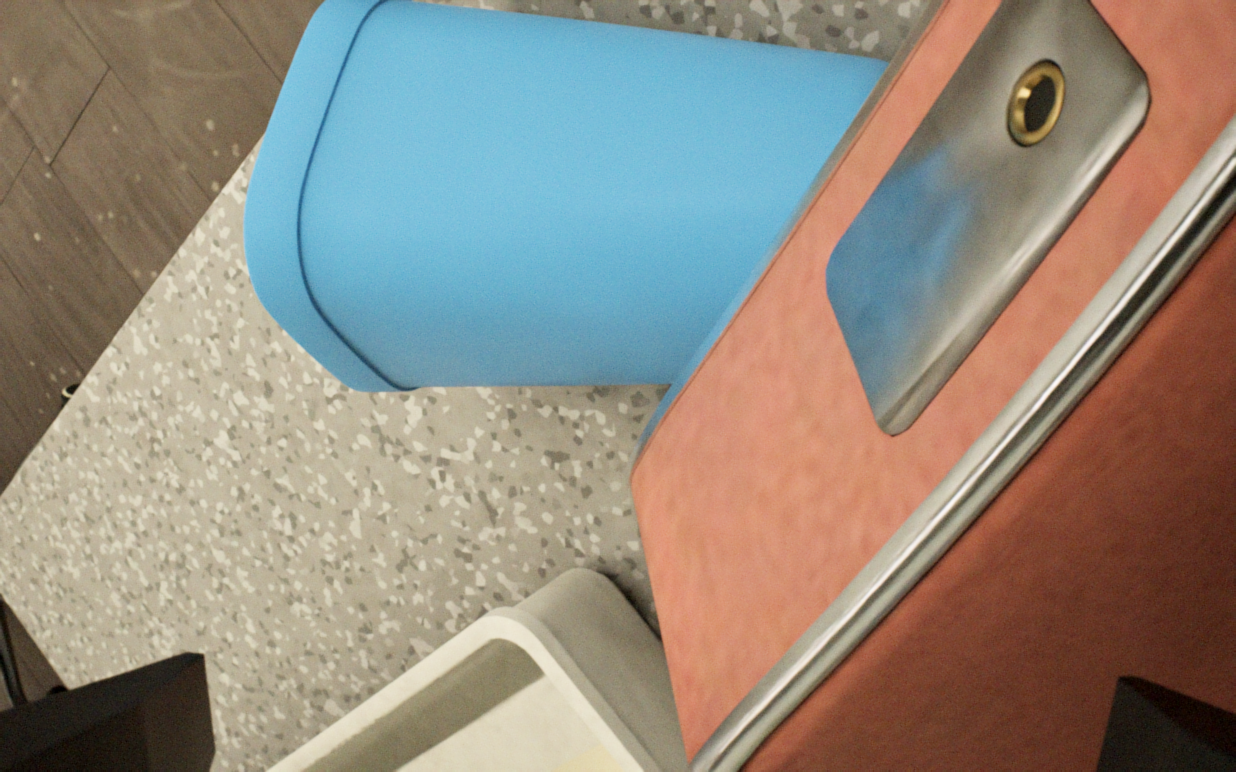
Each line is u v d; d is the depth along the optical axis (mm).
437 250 232
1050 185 132
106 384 395
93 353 1869
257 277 245
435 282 234
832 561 150
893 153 159
